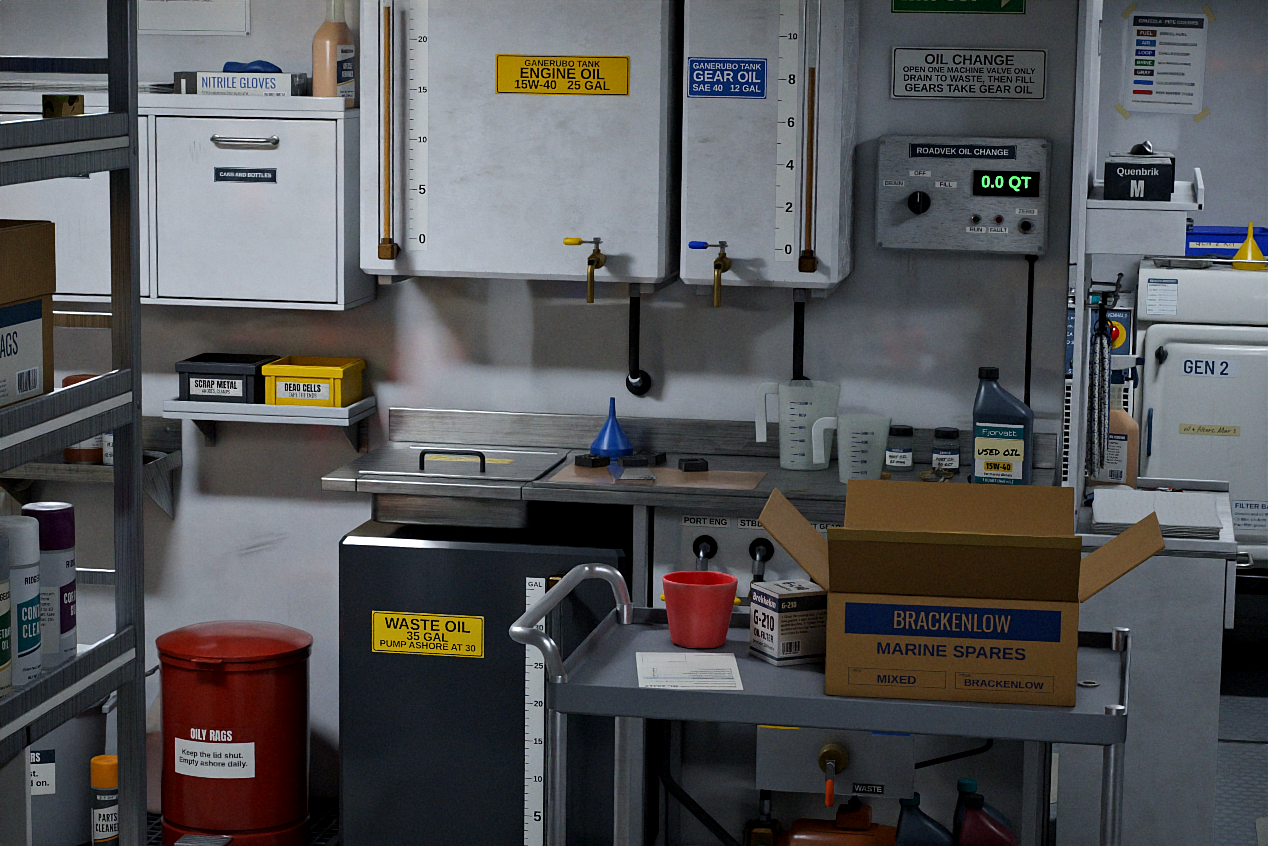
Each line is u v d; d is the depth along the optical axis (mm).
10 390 3307
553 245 5332
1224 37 7666
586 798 5318
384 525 5462
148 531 5889
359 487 5273
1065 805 5423
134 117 3481
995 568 3632
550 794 3718
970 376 5520
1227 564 5302
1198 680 5340
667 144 5286
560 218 5322
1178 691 5350
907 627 3704
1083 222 5259
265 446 5814
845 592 3709
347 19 5653
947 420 5541
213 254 5535
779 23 5193
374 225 5393
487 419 5700
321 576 5831
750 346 5594
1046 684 3690
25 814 3239
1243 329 7038
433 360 5720
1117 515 5424
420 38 5323
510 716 5324
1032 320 5430
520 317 5674
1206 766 5361
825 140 5208
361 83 5366
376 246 5398
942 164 5358
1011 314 5488
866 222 5516
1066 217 5442
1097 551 3904
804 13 5126
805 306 5562
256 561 5854
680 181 5445
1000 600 3683
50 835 5490
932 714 3602
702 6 5215
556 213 5322
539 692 5305
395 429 5740
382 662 5356
